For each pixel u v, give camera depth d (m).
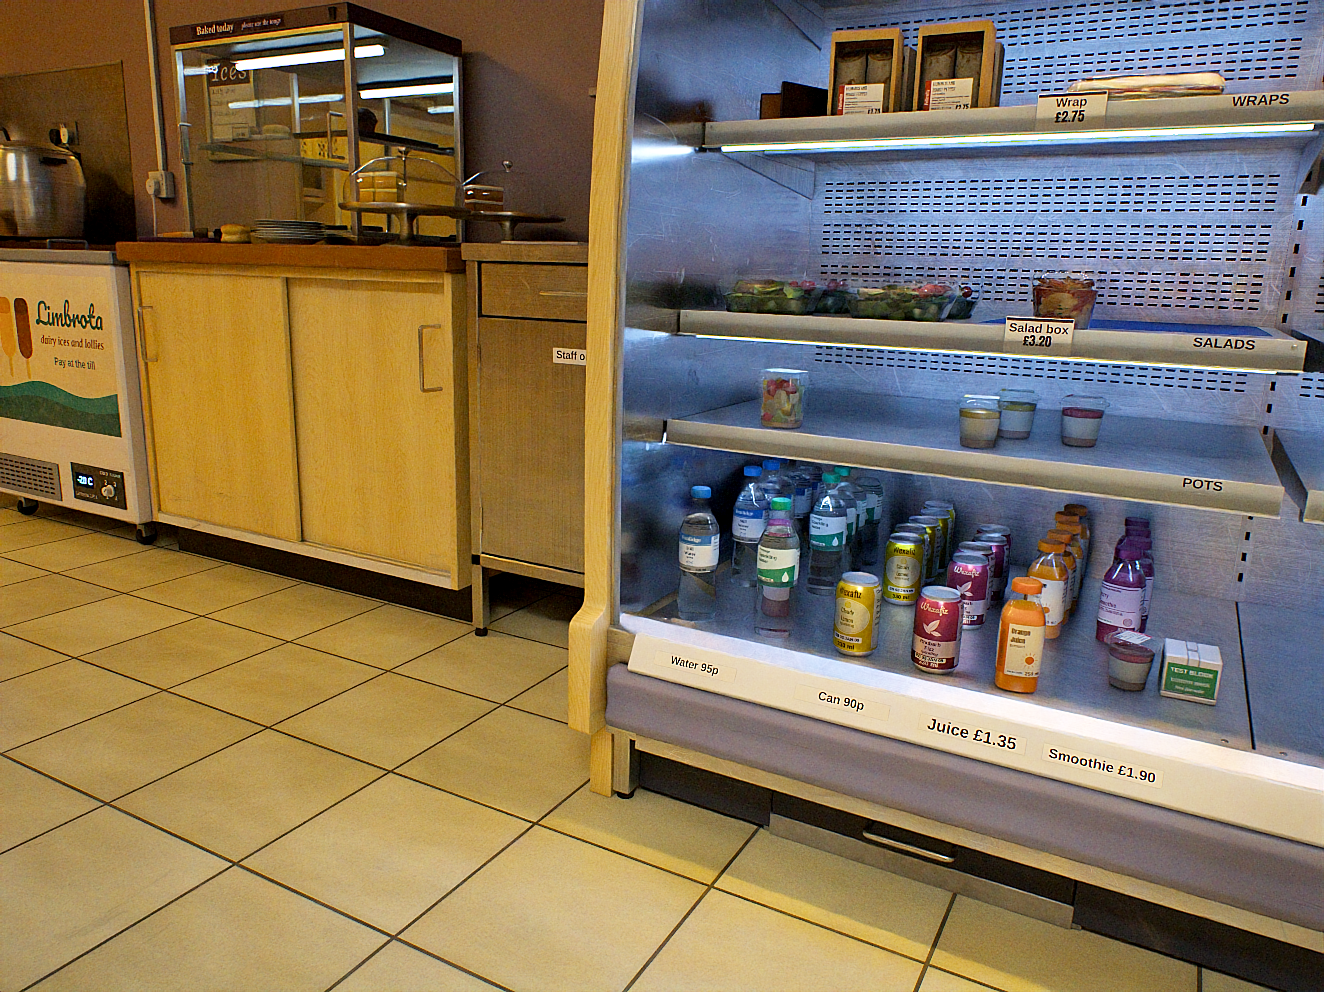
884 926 1.256
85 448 2.776
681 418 1.560
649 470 1.501
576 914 1.262
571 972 1.158
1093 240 1.775
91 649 2.066
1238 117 1.173
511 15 2.559
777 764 1.315
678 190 1.464
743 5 1.574
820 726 1.280
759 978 1.157
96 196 3.544
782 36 1.725
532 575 2.091
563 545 2.033
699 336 1.521
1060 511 1.698
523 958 1.179
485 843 1.412
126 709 1.797
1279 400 1.631
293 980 1.131
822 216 1.951
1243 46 1.565
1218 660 1.275
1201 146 1.567
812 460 1.407
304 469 2.430
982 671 1.372
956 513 1.931
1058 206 1.740
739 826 1.474
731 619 1.550
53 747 1.650
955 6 1.754
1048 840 1.153
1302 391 1.613
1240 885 1.061
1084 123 1.251
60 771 1.574
